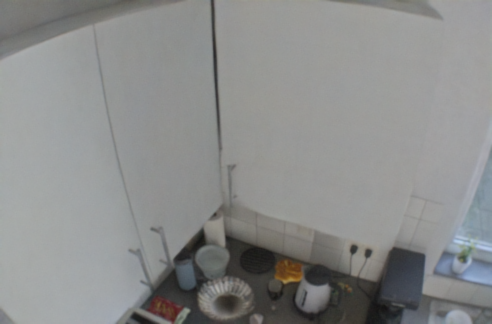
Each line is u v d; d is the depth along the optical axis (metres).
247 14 0.851
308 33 0.804
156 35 0.727
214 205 1.191
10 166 0.470
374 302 1.380
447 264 1.338
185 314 1.419
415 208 1.245
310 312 1.386
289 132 0.977
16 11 0.652
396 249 1.291
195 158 1.011
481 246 1.306
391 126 0.819
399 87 0.760
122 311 0.828
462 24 0.842
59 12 0.780
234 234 1.835
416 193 1.220
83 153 0.623
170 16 0.750
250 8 0.839
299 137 0.970
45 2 0.725
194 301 1.494
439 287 1.361
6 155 0.459
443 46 0.914
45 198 0.554
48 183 0.555
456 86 0.954
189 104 0.918
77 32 0.531
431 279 1.364
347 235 1.060
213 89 1.010
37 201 0.537
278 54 0.872
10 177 0.474
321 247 1.587
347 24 0.745
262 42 0.875
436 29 0.642
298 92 0.901
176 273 1.497
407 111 0.778
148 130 0.791
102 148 0.668
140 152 0.783
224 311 1.439
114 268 0.774
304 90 0.890
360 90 0.815
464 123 0.996
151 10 0.687
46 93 0.509
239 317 1.342
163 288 1.557
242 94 0.987
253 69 0.929
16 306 0.504
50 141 0.542
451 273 1.289
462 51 0.886
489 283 1.190
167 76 0.804
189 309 1.454
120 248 0.783
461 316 1.224
